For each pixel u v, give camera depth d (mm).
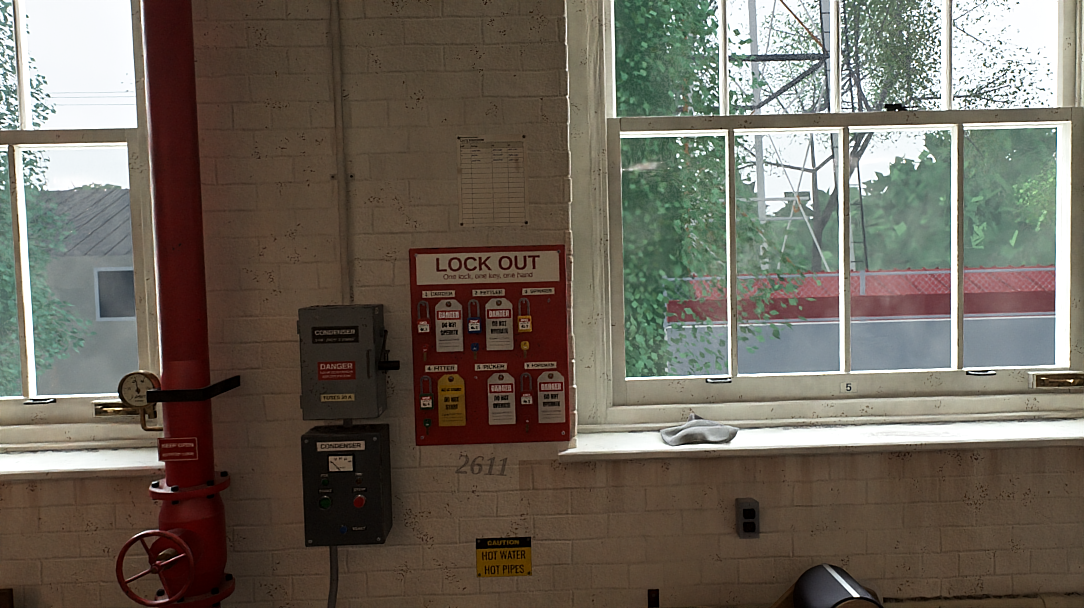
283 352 2041
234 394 2043
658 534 2091
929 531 2110
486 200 2033
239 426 2048
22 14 2280
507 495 2075
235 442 2050
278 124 2012
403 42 2010
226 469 2053
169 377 1814
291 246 2028
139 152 2206
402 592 2081
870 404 2290
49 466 2032
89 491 2046
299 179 2020
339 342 1917
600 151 2233
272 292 2033
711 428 2121
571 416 2069
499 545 2079
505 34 2015
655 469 2082
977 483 2106
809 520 2100
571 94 2225
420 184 2029
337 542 1938
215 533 1859
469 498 2073
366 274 2037
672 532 2092
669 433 2154
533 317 2033
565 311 2035
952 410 2298
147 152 2008
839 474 2095
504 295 2029
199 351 1841
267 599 2072
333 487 1931
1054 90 2370
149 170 2009
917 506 2105
